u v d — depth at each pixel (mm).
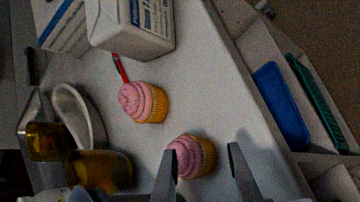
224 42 330
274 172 314
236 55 341
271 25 747
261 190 326
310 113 661
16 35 1061
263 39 695
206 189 372
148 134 420
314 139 666
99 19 309
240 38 729
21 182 2976
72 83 524
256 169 326
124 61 427
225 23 665
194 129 368
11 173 3125
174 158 209
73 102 518
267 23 732
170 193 181
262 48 700
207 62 340
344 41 991
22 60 1094
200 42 341
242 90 320
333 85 1038
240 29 708
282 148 317
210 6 351
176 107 380
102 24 307
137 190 456
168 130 395
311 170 542
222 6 612
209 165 344
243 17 673
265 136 313
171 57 371
